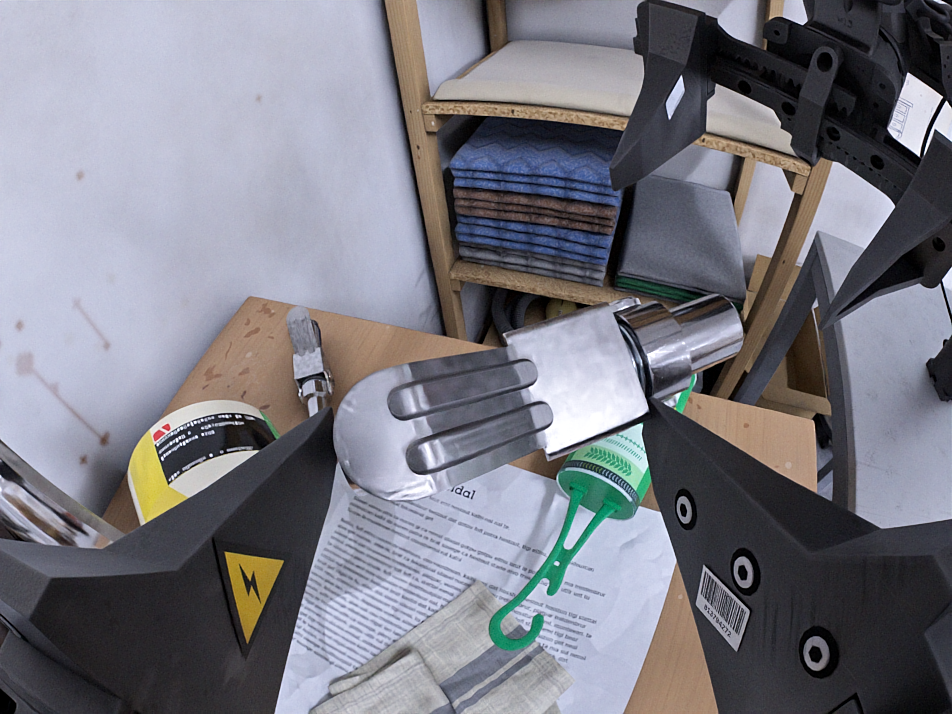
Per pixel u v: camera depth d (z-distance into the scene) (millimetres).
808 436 316
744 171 970
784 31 105
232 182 440
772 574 51
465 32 862
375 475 69
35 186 216
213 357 434
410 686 231
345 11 501
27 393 248
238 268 488
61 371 284
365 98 623
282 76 450
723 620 62
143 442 227
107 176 286
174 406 398
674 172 1110
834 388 376
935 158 70
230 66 372
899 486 265
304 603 277
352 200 676
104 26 210
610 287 910
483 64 809
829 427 1090
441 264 966
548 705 217
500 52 873
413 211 877
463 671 242
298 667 247
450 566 291
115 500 332
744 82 134
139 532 53
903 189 99
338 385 396
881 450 290
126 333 353
